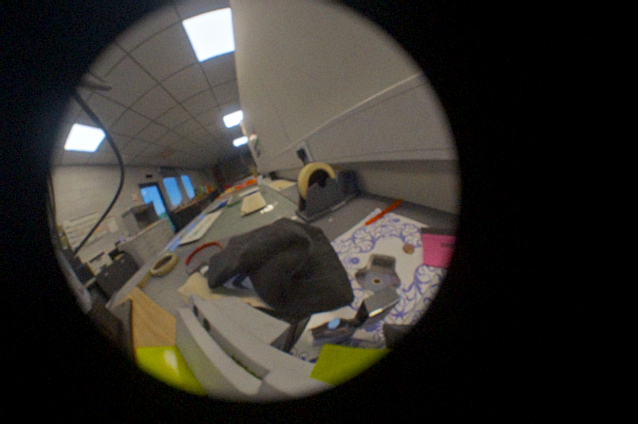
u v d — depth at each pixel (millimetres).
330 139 270
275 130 798
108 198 1307
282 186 766
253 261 134
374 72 83
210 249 309
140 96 806
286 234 147
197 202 2838
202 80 1175
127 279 924
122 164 97
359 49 71
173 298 143
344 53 106
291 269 119
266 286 114
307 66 228
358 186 282
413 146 69
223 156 6937
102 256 692
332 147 277
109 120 705
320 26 86
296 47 199
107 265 710
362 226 153
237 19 257
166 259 298
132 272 1084
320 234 194
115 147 75
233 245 186
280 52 273
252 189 1172
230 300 55
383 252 91
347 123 189
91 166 933
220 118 2566
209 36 525
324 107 281
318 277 117
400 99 57
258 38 295
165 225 2184
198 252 311
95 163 1018
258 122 1147
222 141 4310
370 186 234
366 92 130
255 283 124
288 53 247
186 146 3211
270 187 907
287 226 165
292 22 122
